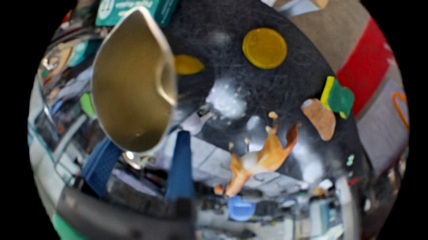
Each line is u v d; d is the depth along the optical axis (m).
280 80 0.214
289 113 0.262
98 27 0.109
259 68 0.207
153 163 0.867
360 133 1.011
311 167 0.406
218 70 0.224
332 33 0.536
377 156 0.547
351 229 0.288
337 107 0.175
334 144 0.298
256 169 0.223
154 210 1.979
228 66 0.215
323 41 0.659
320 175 0.452
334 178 0.477
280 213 2.611
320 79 0.184
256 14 0.133
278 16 0.125
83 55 0.092
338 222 0.569
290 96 0.232
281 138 0.321
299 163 0.394
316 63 0.164
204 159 0.719
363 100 0.832
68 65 0.062
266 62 0.179
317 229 2.389
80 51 0.079
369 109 0.837
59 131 1.060
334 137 0.278
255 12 0.131
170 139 0.634
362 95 0.798
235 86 0.243
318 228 2.381
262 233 2.639
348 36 0.430
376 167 0.511
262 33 0.144
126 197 1.802
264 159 0.204
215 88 0.253
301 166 0.406
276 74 0.207
